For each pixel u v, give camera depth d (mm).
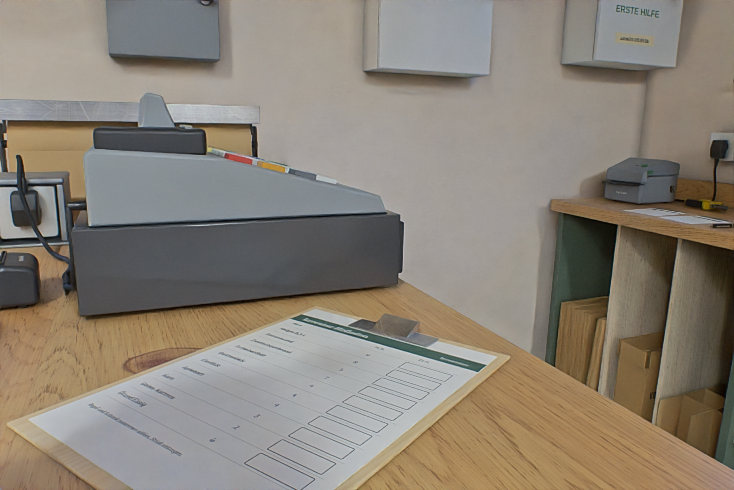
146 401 405
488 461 348
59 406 395
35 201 864
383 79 1566
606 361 1706
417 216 1698
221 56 1386
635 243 1651
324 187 649
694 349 1547
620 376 1658
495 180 1783
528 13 1706
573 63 1762
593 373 1734
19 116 1006
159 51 1266
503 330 1923
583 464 347
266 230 624
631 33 1690
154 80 1337
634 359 1601
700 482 330
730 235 1255
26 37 1218
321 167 1547
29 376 447
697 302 1510
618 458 354
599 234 1860
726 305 1564
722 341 1591
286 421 383
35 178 878
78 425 370
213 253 606
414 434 371
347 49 1508
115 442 352
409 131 1630
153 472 323
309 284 658
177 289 599
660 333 1719
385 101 1581
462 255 1792
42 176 906
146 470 325
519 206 1842
